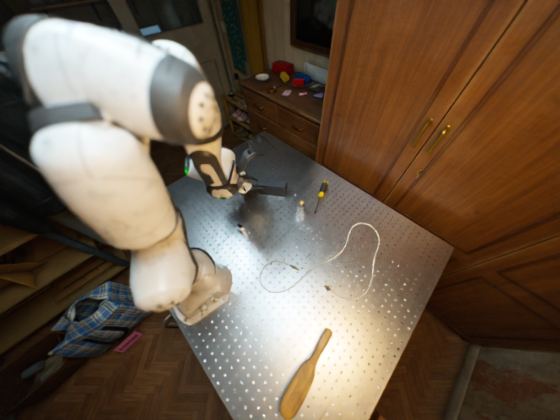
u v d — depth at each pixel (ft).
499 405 2.955
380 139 2.632
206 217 2.813
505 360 3.344
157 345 4.220
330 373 1.797
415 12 1.655
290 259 2.440
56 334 3.830
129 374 3.933
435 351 4.130
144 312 4.355
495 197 2.081
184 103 0.664
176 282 1.152
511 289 2.601
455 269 3.086
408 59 1.889
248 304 2.143
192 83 0.672
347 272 2.341
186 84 0.655
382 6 1.782
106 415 3.584
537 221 1.942
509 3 1.305
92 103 0.638
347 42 2.181
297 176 3.284
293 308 2.152
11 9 6.201
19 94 2.063
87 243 4.208
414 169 2.549
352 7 1.944
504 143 1.765
